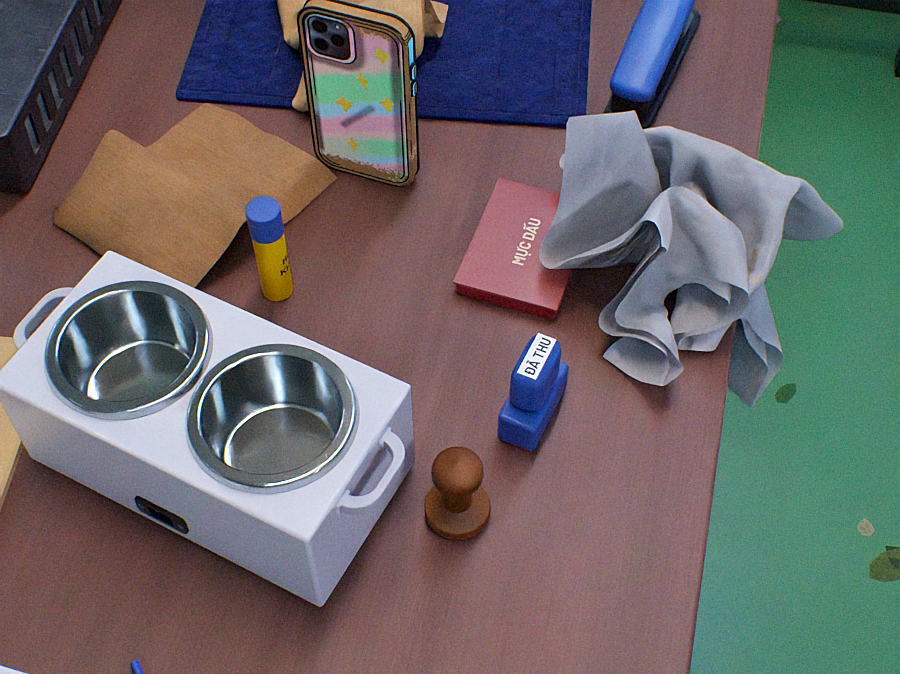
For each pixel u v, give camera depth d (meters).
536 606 0.735
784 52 2.113
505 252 0.872
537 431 0.776
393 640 0.723
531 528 0.764
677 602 0.736
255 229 0.806
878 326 1.780
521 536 0.761
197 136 0.949
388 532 0.763
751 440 1.672
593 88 0.988
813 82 2.070
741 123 0.965
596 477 0.785
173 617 0.732
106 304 0.751
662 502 0.774
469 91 0.981
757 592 1.545
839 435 1.675
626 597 0.738
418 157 0.909
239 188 0.924
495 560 0.752
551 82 0.986
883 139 1.994
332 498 0.673
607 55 1.010
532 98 0.976
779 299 1.809
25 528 0.766
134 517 0.770
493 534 0.762
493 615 0.732
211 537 0.728
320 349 0.730
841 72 2.084
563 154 0.947
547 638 0.723
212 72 0.995
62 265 0.887
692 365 0.834
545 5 1.040
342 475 0.681
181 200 0.871
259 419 0.747
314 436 0.740
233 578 0.746
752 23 1.032
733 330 0.851
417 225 0.906
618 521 0.767
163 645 0.722
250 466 0.728
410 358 0.838
